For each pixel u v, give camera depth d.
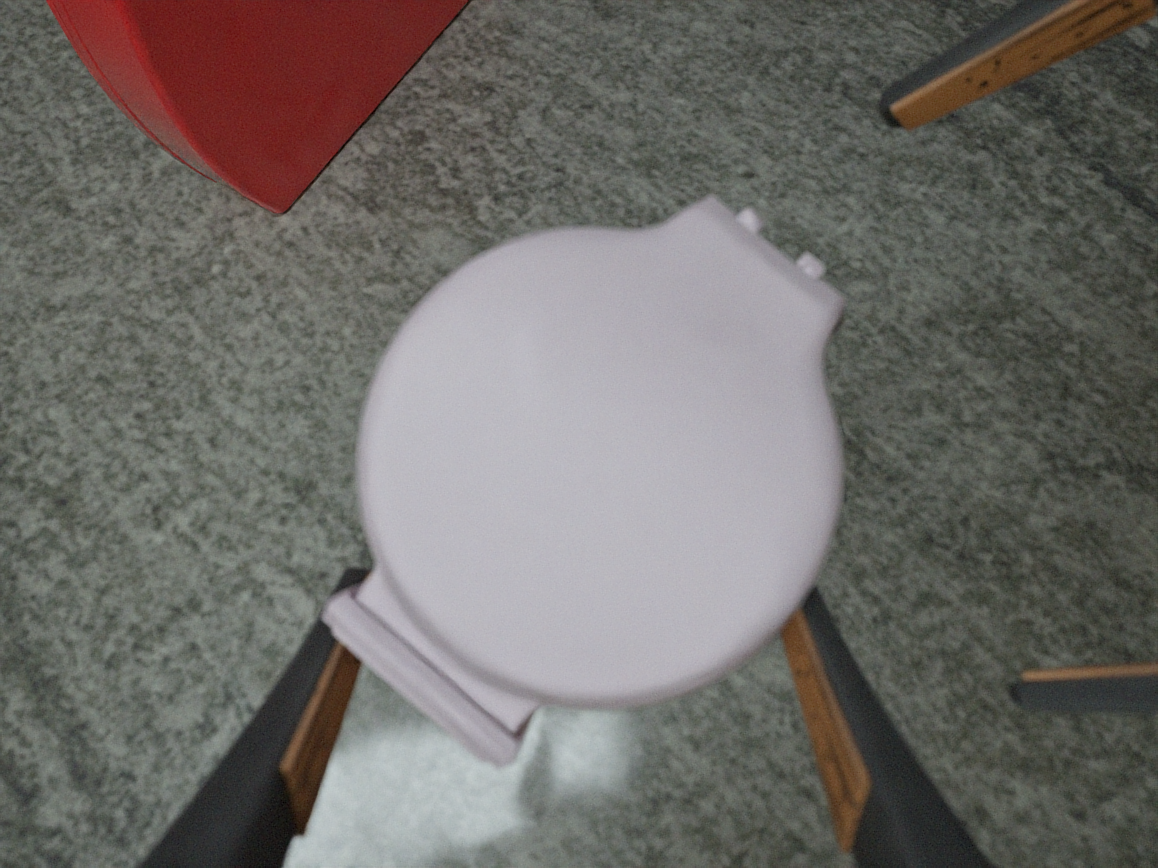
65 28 0.367
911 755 0.083
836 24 0.542
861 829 0.083
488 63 0.533
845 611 0.407
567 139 0.511
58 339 0.464
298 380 0.454
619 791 0.379
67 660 0.402
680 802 0.377
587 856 0.370
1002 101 0.519
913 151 0.506
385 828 0.374
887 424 0.442
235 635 0.405
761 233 0.486
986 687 0.394
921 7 0.547
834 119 0.515
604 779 0.381
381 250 0.483
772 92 0.523
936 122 0.513
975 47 0.117
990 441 0.438
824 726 0.092
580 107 0.520
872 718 0.088
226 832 0.072
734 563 0.075
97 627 0.407
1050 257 0.478
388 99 0.523
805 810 0.376
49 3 0.357
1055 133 0.510
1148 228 0.485
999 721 0.389
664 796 0.378
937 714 0.390
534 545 0.076
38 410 0.449
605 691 0.075
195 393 0.452
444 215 0.492
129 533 0.424
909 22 0.543
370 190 0.499
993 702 0.392
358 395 0.451
